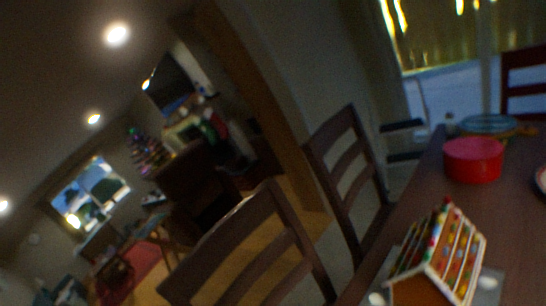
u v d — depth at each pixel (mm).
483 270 308
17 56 834
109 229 5364
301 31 974
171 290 531
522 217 287
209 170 2276
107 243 5454
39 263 4671
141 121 4538
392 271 331
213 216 2579
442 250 258
